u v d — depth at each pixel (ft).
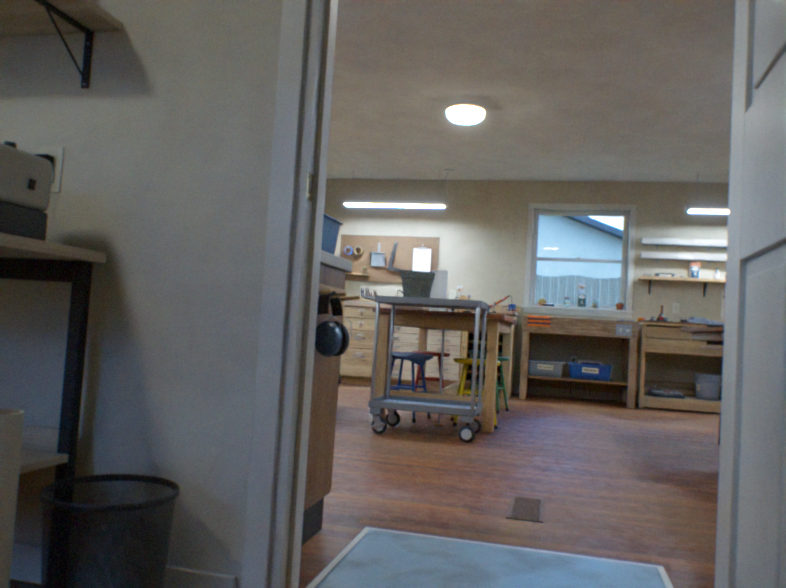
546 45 13.596
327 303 6.240
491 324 14.662
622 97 16.223
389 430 13.931
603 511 8.381
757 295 3.471
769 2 3.508
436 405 14.055
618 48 13.530
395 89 16.629
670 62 14.047
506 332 17.765
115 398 5.135
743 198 3.826
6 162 4.440
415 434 13.612
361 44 14.097
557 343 24.856
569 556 6.522
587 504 8.688
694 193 24.117
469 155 22.385
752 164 3.656
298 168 4.917
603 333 22.267
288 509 4.842
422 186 26.403
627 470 11.167
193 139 5.127
